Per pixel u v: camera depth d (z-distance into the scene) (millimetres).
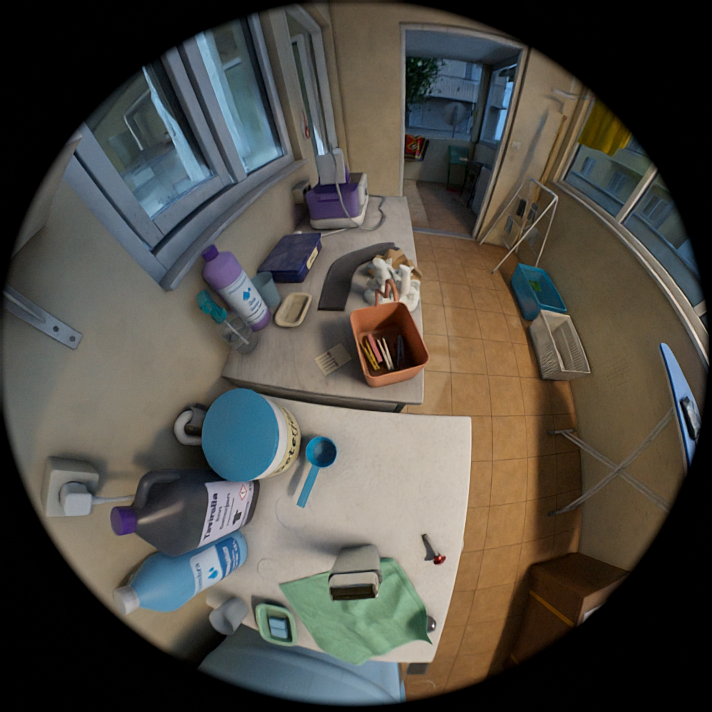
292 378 429
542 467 864
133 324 213
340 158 494
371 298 485
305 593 216
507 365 1238
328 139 1165
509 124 765
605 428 666
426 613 169
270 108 400
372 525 285
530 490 816
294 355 455
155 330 259
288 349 464
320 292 540
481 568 642
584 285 913
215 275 316
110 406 172
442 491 301
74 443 105
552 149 749
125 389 201
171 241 279
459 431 350
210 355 412
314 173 808
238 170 390
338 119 1014
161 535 115
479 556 687
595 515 505
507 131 827
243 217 437
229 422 282
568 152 657
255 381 433
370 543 268
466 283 1635
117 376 187
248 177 440
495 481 900
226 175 367
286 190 610
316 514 302
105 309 160
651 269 349
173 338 302
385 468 336
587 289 888
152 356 256
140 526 100
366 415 388
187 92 138
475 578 615
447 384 1236
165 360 286
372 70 636
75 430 110
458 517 271
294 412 403
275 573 238
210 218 363
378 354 416
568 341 1097
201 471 233
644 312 439
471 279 1656
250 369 449
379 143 1228
